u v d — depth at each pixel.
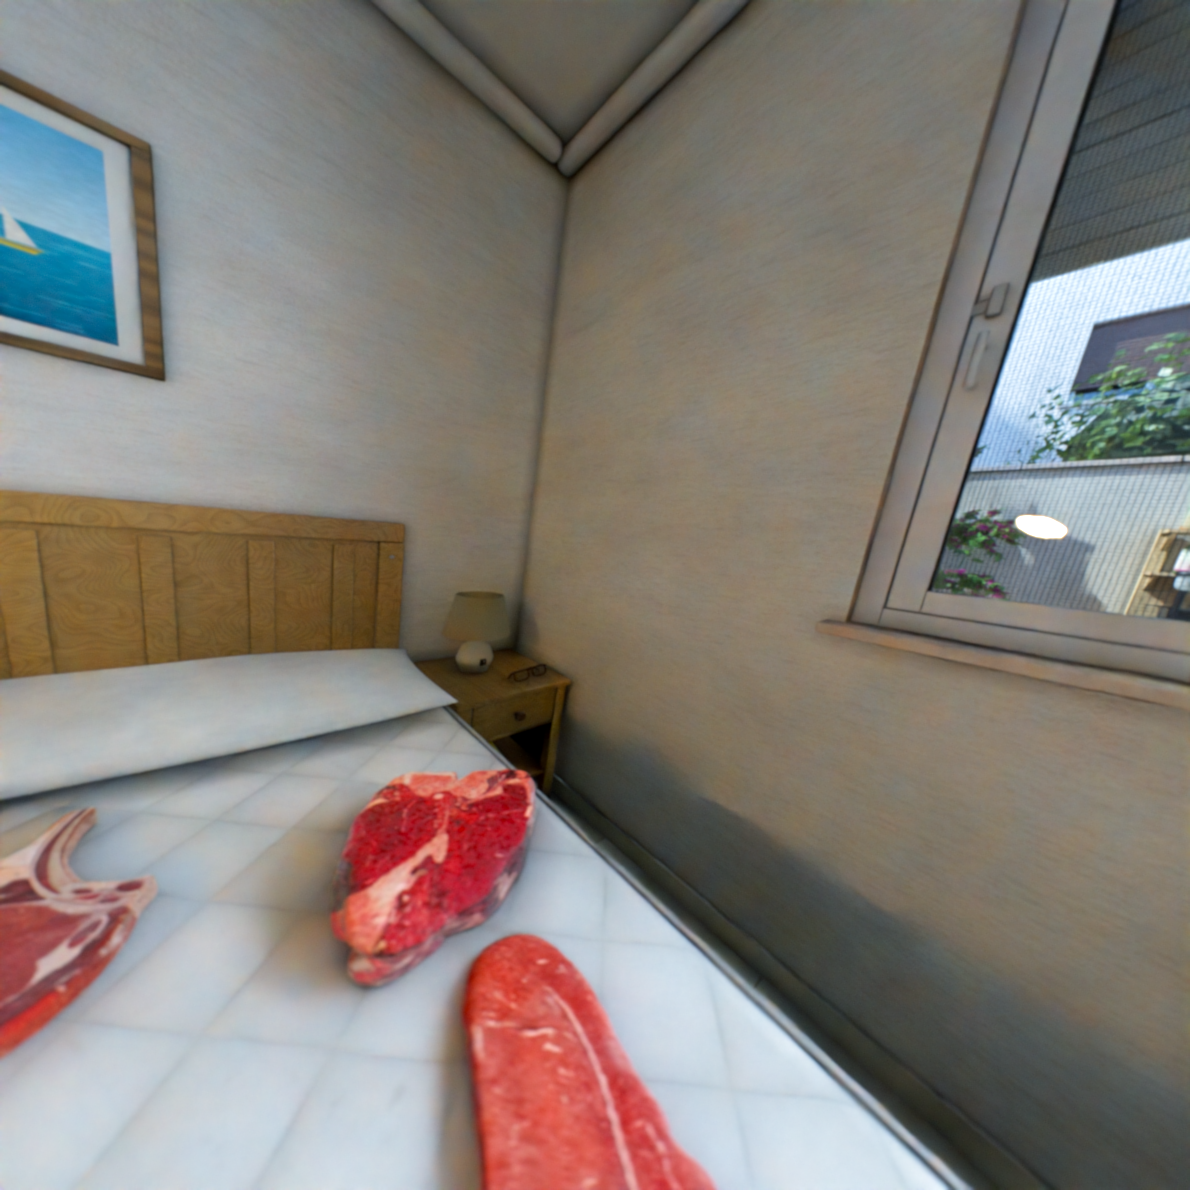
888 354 0.595
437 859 0.375
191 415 0.756
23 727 0.456
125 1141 0.222
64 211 0.611
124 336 0.677
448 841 0.398
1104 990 0.459
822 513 0.667
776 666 0.730
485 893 0.352
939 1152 0.548
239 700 0.565
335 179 0.811
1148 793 0.433
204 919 0.345
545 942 0.342
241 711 0.550
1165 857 0.426
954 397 0.567
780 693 0.726
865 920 0.635
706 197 0.813
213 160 0.701
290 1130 0.231
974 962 0.541
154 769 0.532
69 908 0.324
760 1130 0.248
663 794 0.933
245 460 0.822
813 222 0.667
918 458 0.595
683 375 0.865
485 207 1.008
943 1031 0.566
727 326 0.786
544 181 1.090
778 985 0.732
